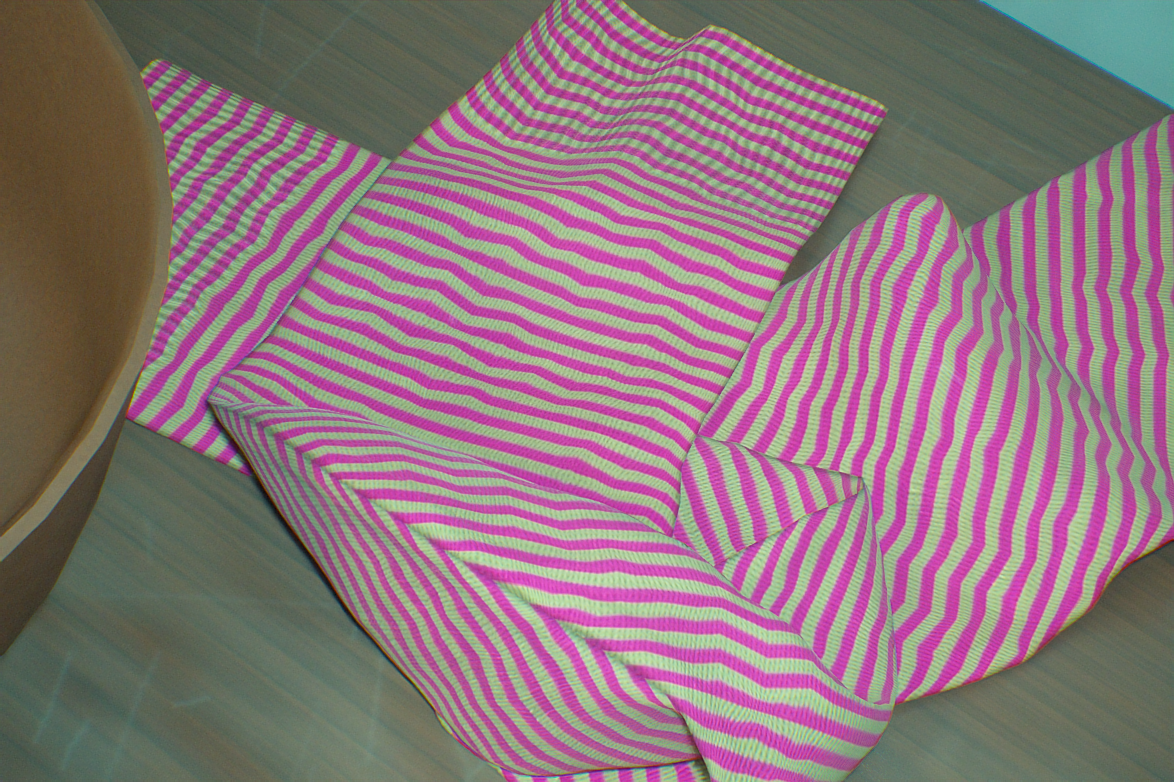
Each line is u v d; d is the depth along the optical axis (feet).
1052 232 1.539
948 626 1.364
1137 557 1.372
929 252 1.429
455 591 1.239
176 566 1.368
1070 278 1.518
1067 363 1.474
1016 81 1.625
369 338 1.446
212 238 1.491
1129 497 1.377
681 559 1.250
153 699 1.319
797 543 1.299
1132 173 1.573
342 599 1.315
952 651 1.354
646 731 1.243
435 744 1.314
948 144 1.588
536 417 1.409
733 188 1.530
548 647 1.226
